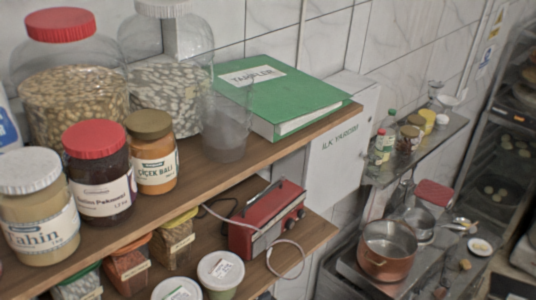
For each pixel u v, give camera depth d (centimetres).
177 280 108.7
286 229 136.2
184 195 82.6
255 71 118.0
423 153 209.9
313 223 138.9
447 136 222.9
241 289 117.9
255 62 123.4
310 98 108.4
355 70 174.7
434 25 207.5
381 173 195.8
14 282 65.5
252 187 150.6
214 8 112.2
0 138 76.2
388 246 231.0
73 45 97.2
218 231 133.8
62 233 66.0
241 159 92.3
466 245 251.1
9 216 61.9
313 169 151.5
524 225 385.5
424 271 221.5
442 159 313.5
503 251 359.8
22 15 87.3
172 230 113.8
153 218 77.5
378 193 225.7
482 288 329.2
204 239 131.0
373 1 162.1
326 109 108.1
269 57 128.2
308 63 150.7
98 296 104.9
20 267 67.7
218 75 112.5
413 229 233.5
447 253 236.7
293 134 100.9
